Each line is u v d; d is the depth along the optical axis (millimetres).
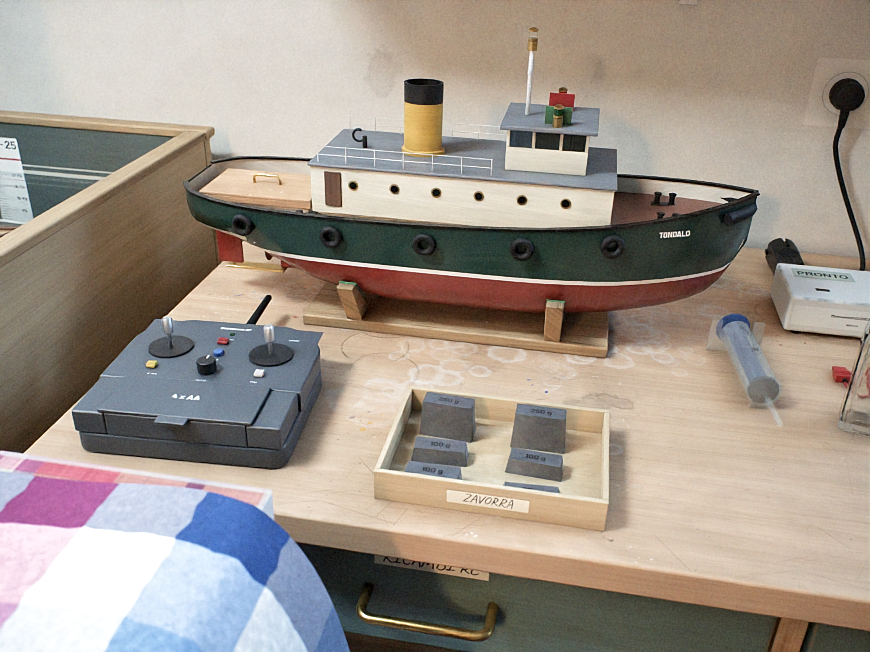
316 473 647
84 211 838
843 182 1007
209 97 1125
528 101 779
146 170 949
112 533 453
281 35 1068
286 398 666
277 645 446
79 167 1145
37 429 808
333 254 799
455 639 676
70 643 387
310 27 1057
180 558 438
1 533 458
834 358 828
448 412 674
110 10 1094
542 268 768
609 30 994
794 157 1023
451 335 834
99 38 1115
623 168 1067
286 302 904
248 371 700
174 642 396
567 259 761
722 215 766
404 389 757
